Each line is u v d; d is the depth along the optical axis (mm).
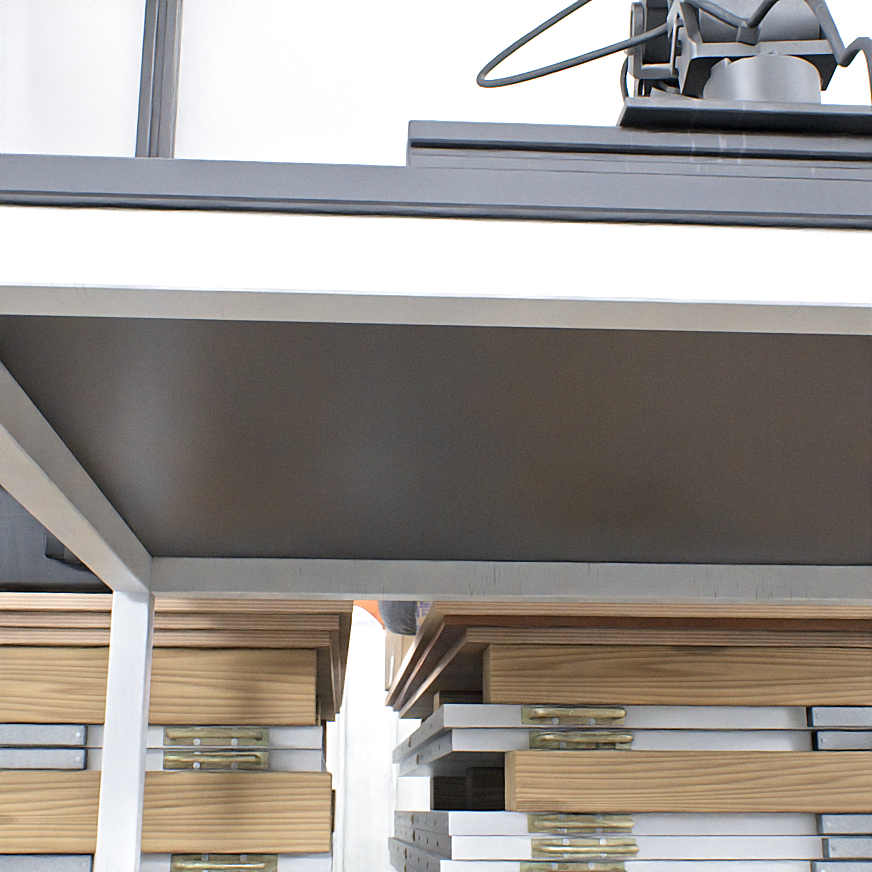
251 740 1548
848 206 600
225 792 1507
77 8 1211
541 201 591
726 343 760
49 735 1516
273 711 1543
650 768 1528
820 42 706
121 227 586
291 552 1381
